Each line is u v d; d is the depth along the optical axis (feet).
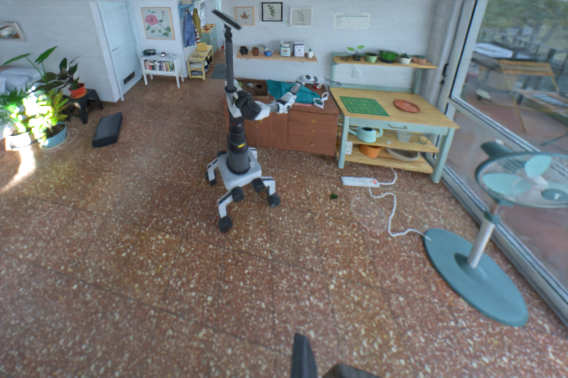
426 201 4.904
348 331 3.213
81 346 3.188
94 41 8.209
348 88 6.377
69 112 8.026
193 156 6.380
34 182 5.791
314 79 5.230
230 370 2.943
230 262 4.030
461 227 4.399
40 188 5.618
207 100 9.111
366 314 3.362
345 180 5.384
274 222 4.633
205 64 11.133
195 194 5.289
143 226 4.668
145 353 3.105
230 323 3.335
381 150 6.060
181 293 3.669
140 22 10.416
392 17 5.640
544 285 3.479
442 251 3.993
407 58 5.480
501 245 4.089
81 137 7.337
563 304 3.261
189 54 11.268
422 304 3.435
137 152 6.614
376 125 5.202
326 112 5.344
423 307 3.404
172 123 7.817
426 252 4.029
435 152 5.194
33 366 3.042
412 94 5.949
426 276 3.738
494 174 2.984
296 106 5.592
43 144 7.054
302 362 1.995
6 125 7.452
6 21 8.965
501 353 2.978
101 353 3.122
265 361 2.999
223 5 6.596
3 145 7.139
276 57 6.210
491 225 3.380
